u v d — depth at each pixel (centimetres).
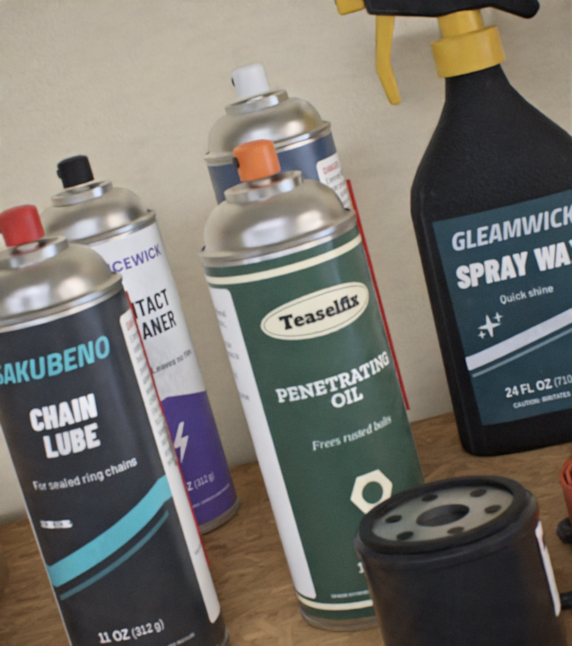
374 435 62.7
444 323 79.0
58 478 62.0
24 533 89.0
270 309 61.2
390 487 63.3
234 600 71.1
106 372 61.5
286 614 68.0
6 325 60.5
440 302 78.7
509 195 76.3
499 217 76.6
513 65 87.1
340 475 62.6
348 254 61.9
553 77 87.2
